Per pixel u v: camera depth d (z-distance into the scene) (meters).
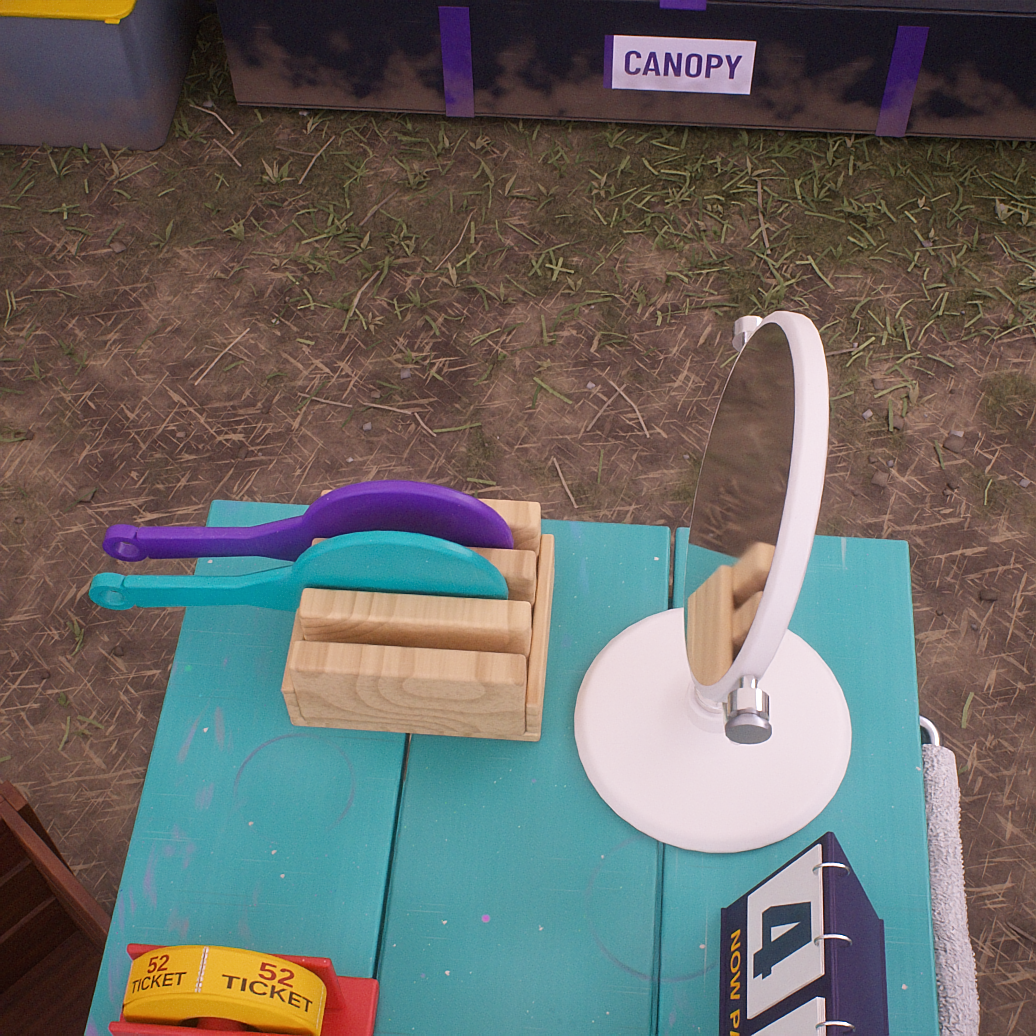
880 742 0.930
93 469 1.968
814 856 0.780
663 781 0.902
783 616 0.675
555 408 2.015
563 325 2.094
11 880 1.471
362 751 0.930
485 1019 0.841
